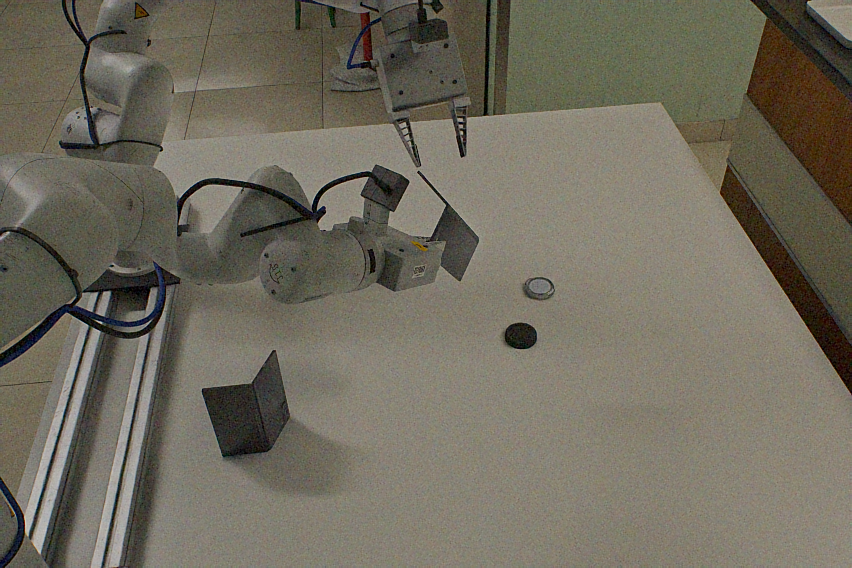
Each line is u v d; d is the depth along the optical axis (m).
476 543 1.141
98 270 0.677
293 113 3.628
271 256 0.863
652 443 1.260
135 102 1.292
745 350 1.400
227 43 4.178
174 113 3.658
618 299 1.505
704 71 3.147
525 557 1.123
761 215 2.011
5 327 0.640
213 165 1.878
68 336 1.476
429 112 3.342
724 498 1.184
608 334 1.438
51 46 4.211
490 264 1.589
